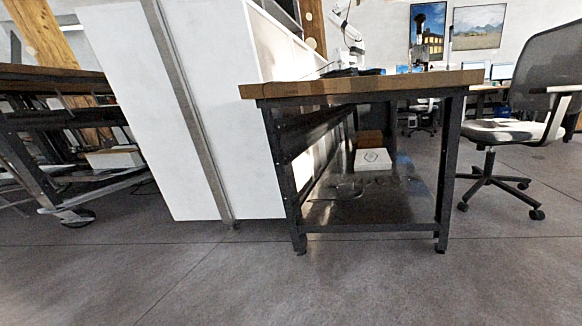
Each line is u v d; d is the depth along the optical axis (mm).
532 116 3714
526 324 558
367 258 820
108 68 787
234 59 755
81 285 774
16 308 696
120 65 781
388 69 4217
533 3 3713
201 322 614
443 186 701
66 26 3665
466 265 759
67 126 1448
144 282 770
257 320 610
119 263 875
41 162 1873
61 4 3270
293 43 1196
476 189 1128
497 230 937
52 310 681
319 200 967
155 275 799
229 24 715
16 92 1540
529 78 1156
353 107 3411
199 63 766
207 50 748
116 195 1596
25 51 3652
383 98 592
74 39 3751
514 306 606
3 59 4480
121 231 1109
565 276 691
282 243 937
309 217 831
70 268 863
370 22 3930
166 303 681
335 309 628
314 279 738
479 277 707
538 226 947
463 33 3914
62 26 3666
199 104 822
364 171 1312
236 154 896
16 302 719
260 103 613
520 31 3877
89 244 1019
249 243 951
